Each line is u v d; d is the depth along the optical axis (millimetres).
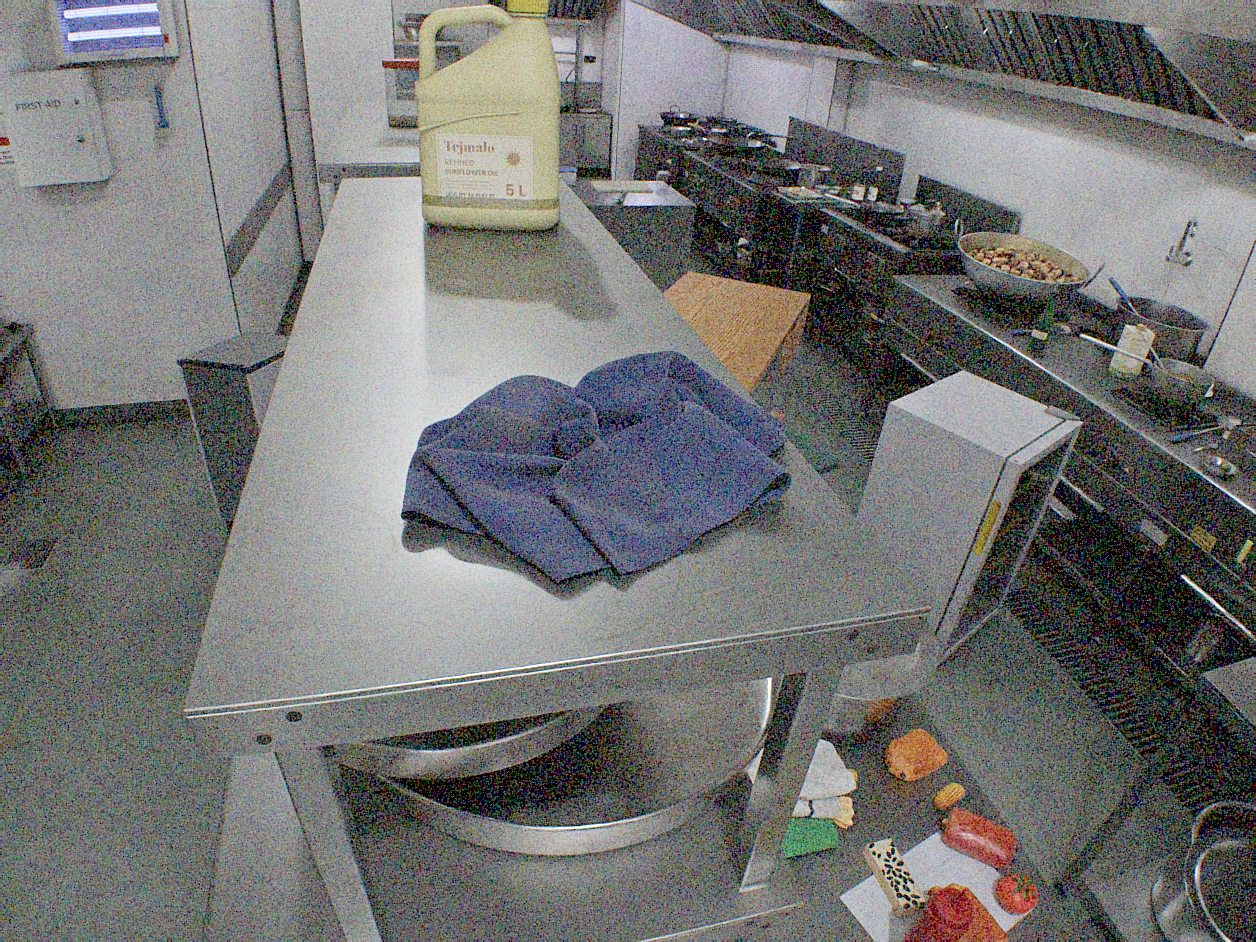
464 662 382
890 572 462
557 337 753
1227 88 2303
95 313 3348
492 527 457
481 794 707
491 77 966
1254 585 2032
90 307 3327
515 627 405
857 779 1175
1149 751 2360
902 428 2348
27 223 3056
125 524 2962
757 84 6728
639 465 514
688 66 7223
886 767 1174
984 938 916
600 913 617
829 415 4134
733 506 500
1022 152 3792
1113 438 2524
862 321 4759
